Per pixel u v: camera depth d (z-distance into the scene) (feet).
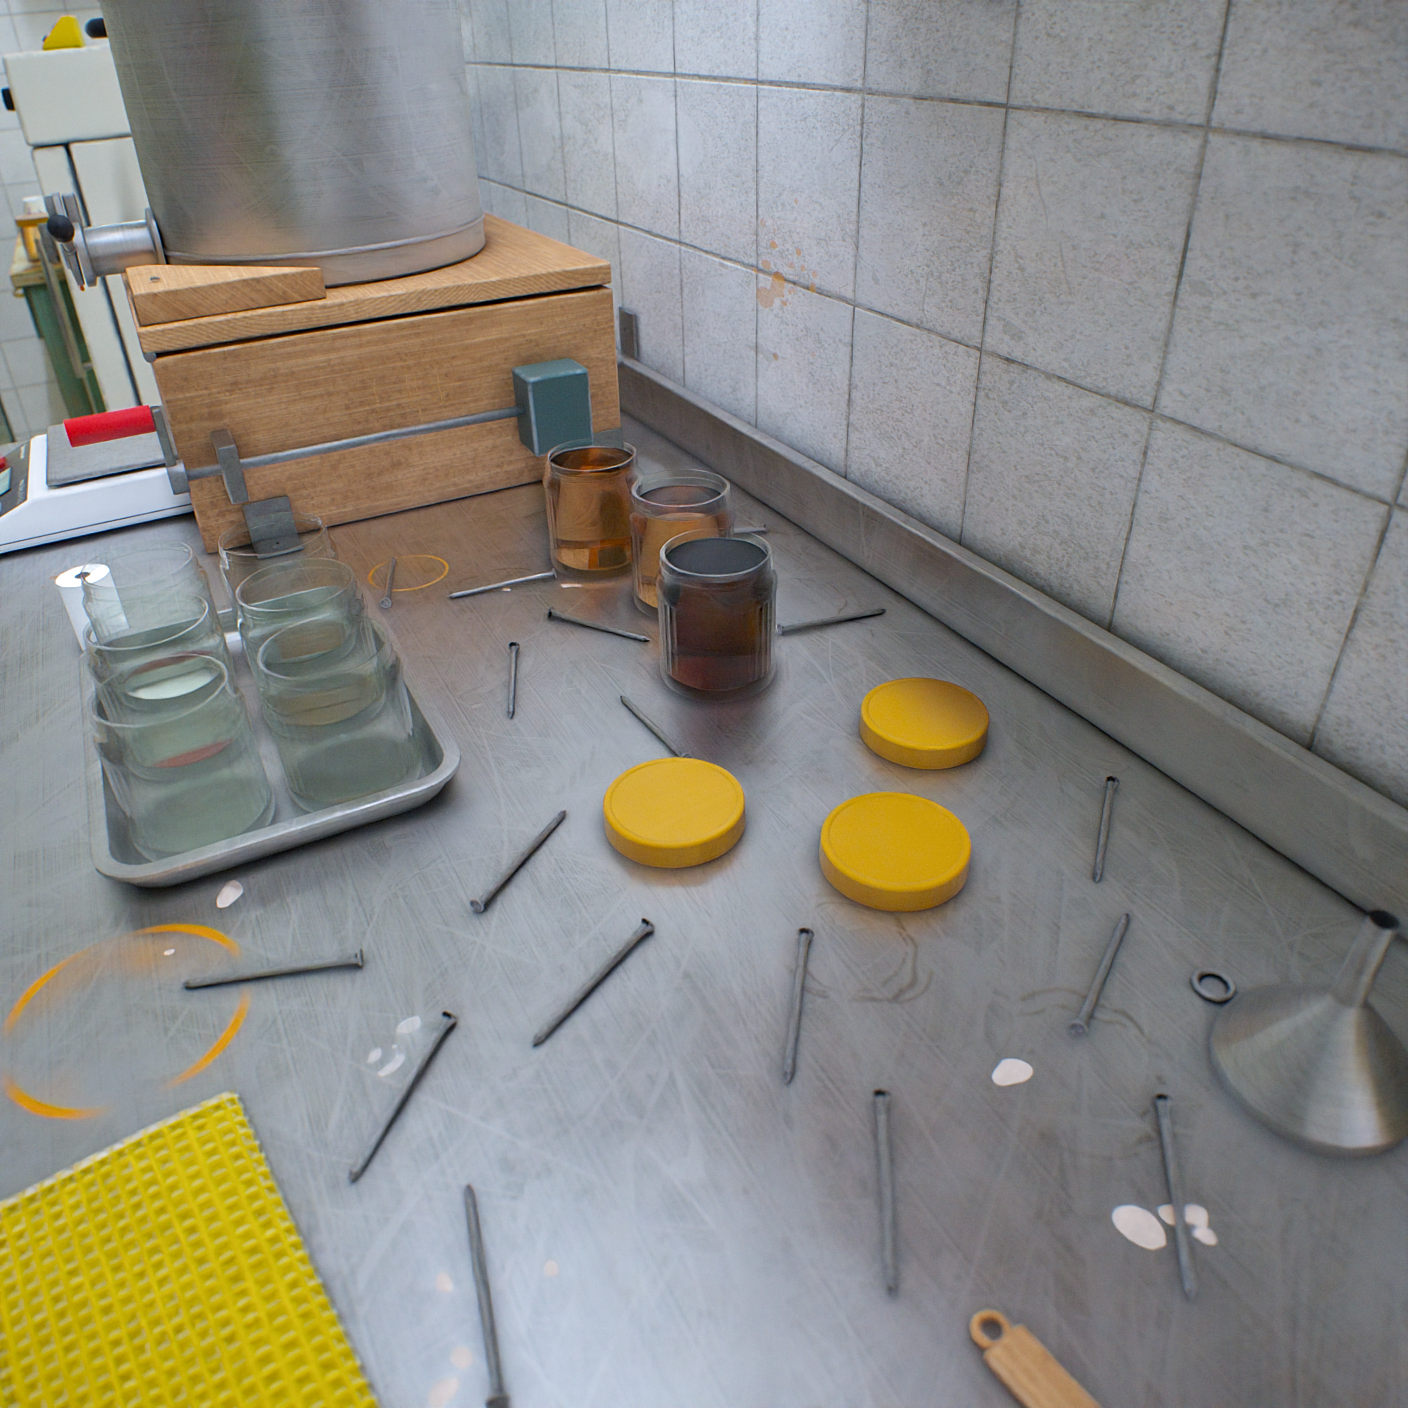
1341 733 1.812
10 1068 1.569
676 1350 1.226
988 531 2.499
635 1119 1.493
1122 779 2.112
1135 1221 1.343
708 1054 1.584
